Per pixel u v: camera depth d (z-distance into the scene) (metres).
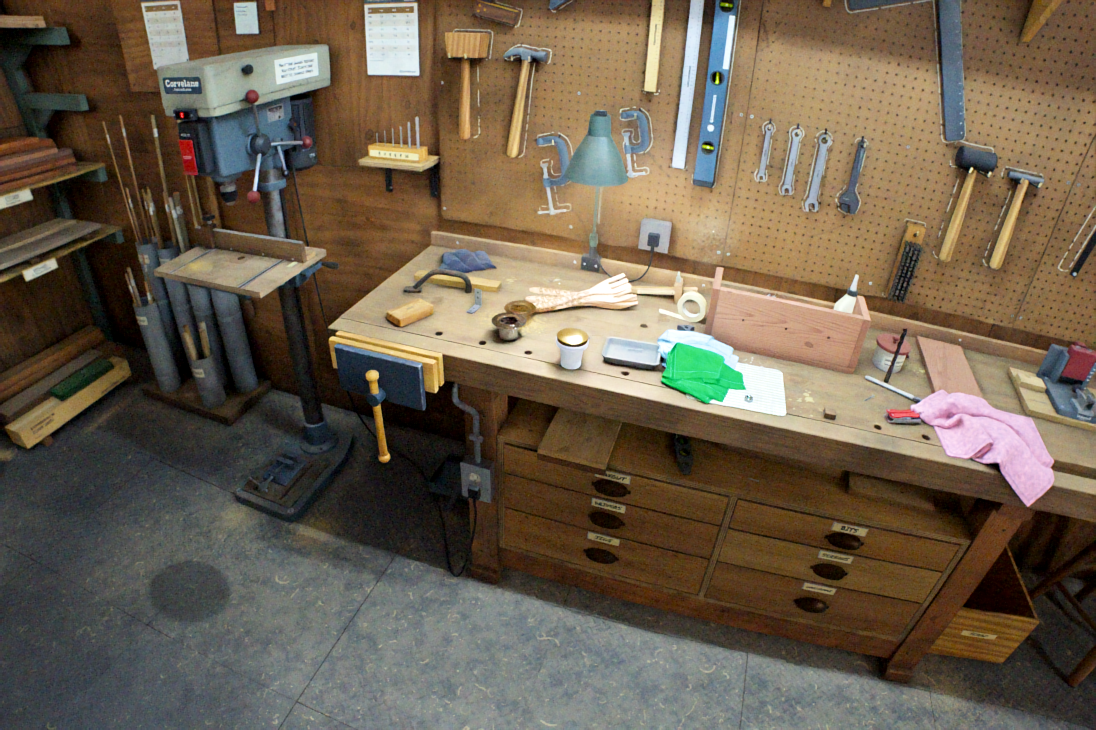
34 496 2.039
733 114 1.555
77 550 1.855
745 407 1.331
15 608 1.641
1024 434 1.276
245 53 1.594
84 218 2.608
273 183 1.787
